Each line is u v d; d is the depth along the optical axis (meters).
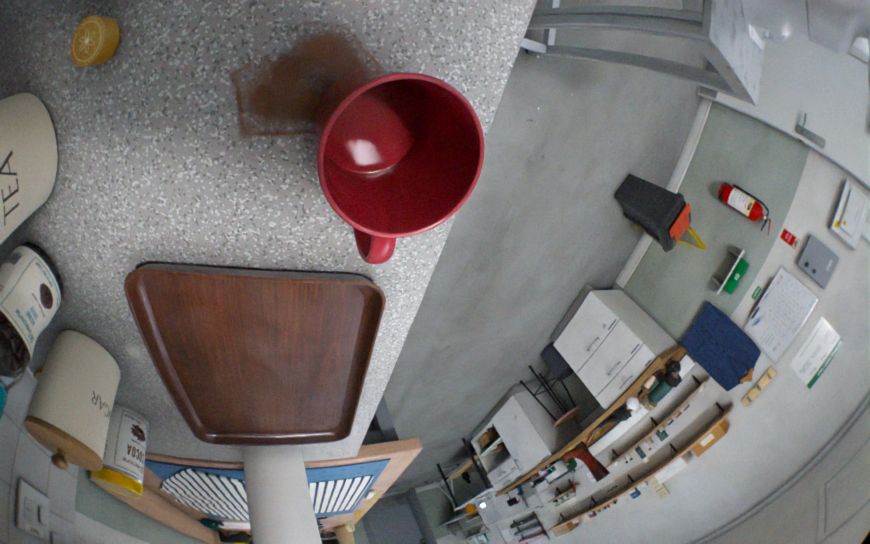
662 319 1.996
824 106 0.564
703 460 1.299
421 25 0.181
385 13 0.169
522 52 1.085
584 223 1.828
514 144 1.326
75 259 0.153
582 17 0.422
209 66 0.145
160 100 0.140
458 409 2.696
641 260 2.249
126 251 0.178
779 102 0.932
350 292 0.283
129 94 0.125
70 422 0.111
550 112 1.293
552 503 2.495
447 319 1.829
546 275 1.967
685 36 0.270
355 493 0.708
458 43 0.197
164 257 0.198
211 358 0.264
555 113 1.305
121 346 0.215
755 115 1.151
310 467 0.524
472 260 1.629
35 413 0.079
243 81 0.161
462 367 2.231
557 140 1.396
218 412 0.314
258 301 0.251
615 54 0.700
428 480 4.258
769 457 0.782
